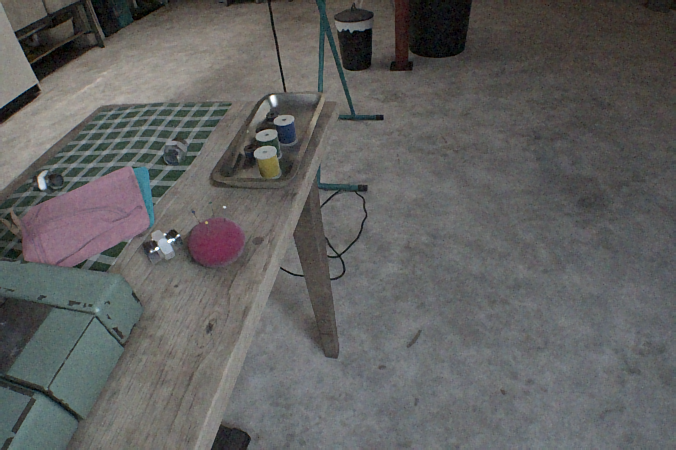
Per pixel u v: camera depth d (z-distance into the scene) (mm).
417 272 1344
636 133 1855
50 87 3115
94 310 312
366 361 1124
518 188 1620
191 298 390
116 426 299
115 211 476
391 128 2056
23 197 552
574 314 1168
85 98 2807
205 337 356
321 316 990
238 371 353
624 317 1139
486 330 1161
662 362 1018
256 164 549
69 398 281
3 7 2647
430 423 983
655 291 1191
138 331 366
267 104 662
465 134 1954
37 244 450
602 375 1019
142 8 4626
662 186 1553
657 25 3065
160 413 305
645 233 1375
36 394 258
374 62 2734
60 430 271
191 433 292
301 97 663
